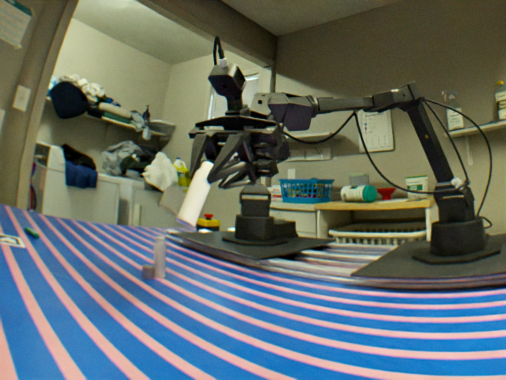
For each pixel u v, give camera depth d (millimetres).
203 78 3438
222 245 694
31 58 1145
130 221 1957
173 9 2089
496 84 1895
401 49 2393
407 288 451
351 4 2649
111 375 111
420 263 522
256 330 284
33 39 1179
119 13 2752
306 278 549
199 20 2279
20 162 918
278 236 865
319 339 268
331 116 2419
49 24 1281
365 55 2532
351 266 638
